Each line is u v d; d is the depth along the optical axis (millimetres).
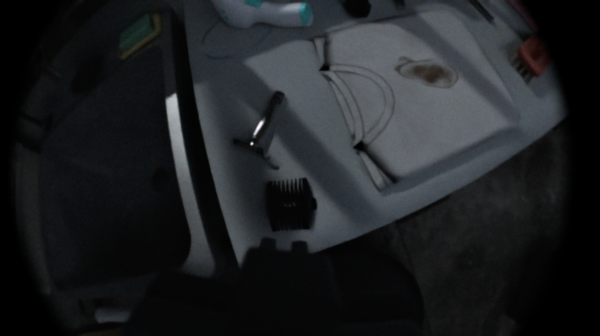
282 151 321
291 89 338
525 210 865
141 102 555
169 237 659
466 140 260
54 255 413
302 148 317
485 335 766
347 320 85
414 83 298
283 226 300
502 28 296
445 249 937
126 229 696
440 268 922
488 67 277
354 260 777
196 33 405
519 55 250
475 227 923
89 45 407
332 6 362
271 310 61
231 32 386
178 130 357
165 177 703
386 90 305
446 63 294
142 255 665
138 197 710
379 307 92
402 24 313
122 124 591
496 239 882
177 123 360
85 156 625
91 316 388
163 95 570
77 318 911
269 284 71
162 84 535
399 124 289
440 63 296
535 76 239
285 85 341
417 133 279
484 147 270
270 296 65
